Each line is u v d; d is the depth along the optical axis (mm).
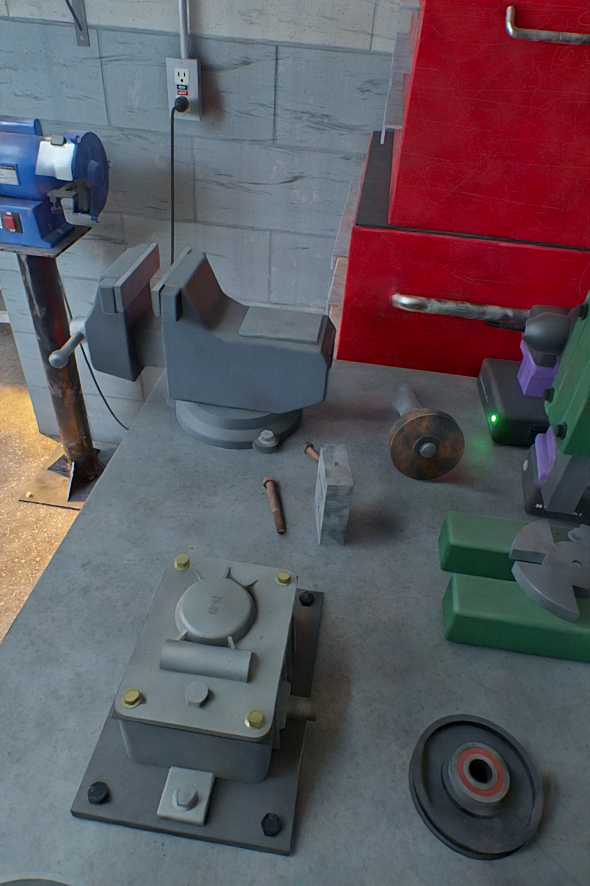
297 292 1641
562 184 779
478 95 731
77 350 1866
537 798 415
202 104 1382
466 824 406
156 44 1321
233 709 387
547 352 563
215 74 1341
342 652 512
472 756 425
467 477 701
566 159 760
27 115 1452
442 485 687
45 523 1787
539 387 745
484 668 509
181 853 391
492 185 792
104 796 401
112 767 419
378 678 496
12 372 2395
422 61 717
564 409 422
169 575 466
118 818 395
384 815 416
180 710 384
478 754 426
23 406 2226
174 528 610
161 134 1436
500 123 746
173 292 621
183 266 669
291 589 463
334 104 1345
